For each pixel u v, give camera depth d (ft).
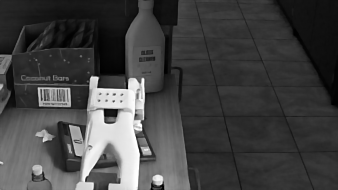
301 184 8.066
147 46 4.198
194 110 9.660
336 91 9.854
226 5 13.774
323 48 10.248
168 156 3.722
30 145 3.757
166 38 4.546
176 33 12.264
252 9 13.634
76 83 4.051
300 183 8.085
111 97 2.204
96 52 4.219
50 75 4.010
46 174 3.506
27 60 3.944
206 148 8.746
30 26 4.339
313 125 9.397
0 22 4.391
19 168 3.542
